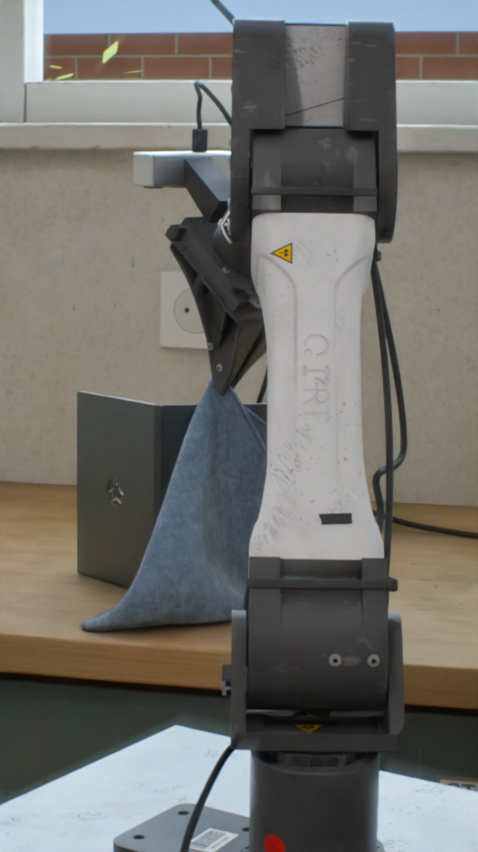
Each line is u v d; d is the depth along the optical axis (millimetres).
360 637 759
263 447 1254
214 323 1241
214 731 1194
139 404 1305
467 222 1698
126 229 1776
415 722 1161
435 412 1732
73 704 1215
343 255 846
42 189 1790
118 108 1904
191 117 1887
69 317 1803
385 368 894
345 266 843
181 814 850
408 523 1585
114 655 1180
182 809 852
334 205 869
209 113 1882
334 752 762
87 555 1380
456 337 1716
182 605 1211
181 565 1211
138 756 962
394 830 853
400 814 876
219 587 1233
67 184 1783
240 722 756
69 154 1778
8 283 1813
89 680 1224
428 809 883
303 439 803
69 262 1795
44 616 1249
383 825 860
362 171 864
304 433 804
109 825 854
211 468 1262
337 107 919
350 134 879
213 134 1714
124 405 1321
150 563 1206
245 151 867
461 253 1703
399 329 1728
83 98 1911
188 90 1884
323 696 765
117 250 1781
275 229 852
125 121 1904
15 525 1592
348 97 881
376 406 1744
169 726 1201
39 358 1817
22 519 1622
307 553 778
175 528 1217
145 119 1899
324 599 770
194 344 1768
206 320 1243
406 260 1716
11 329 1819
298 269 842
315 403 811
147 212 1769
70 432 1821
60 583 1357
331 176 865
